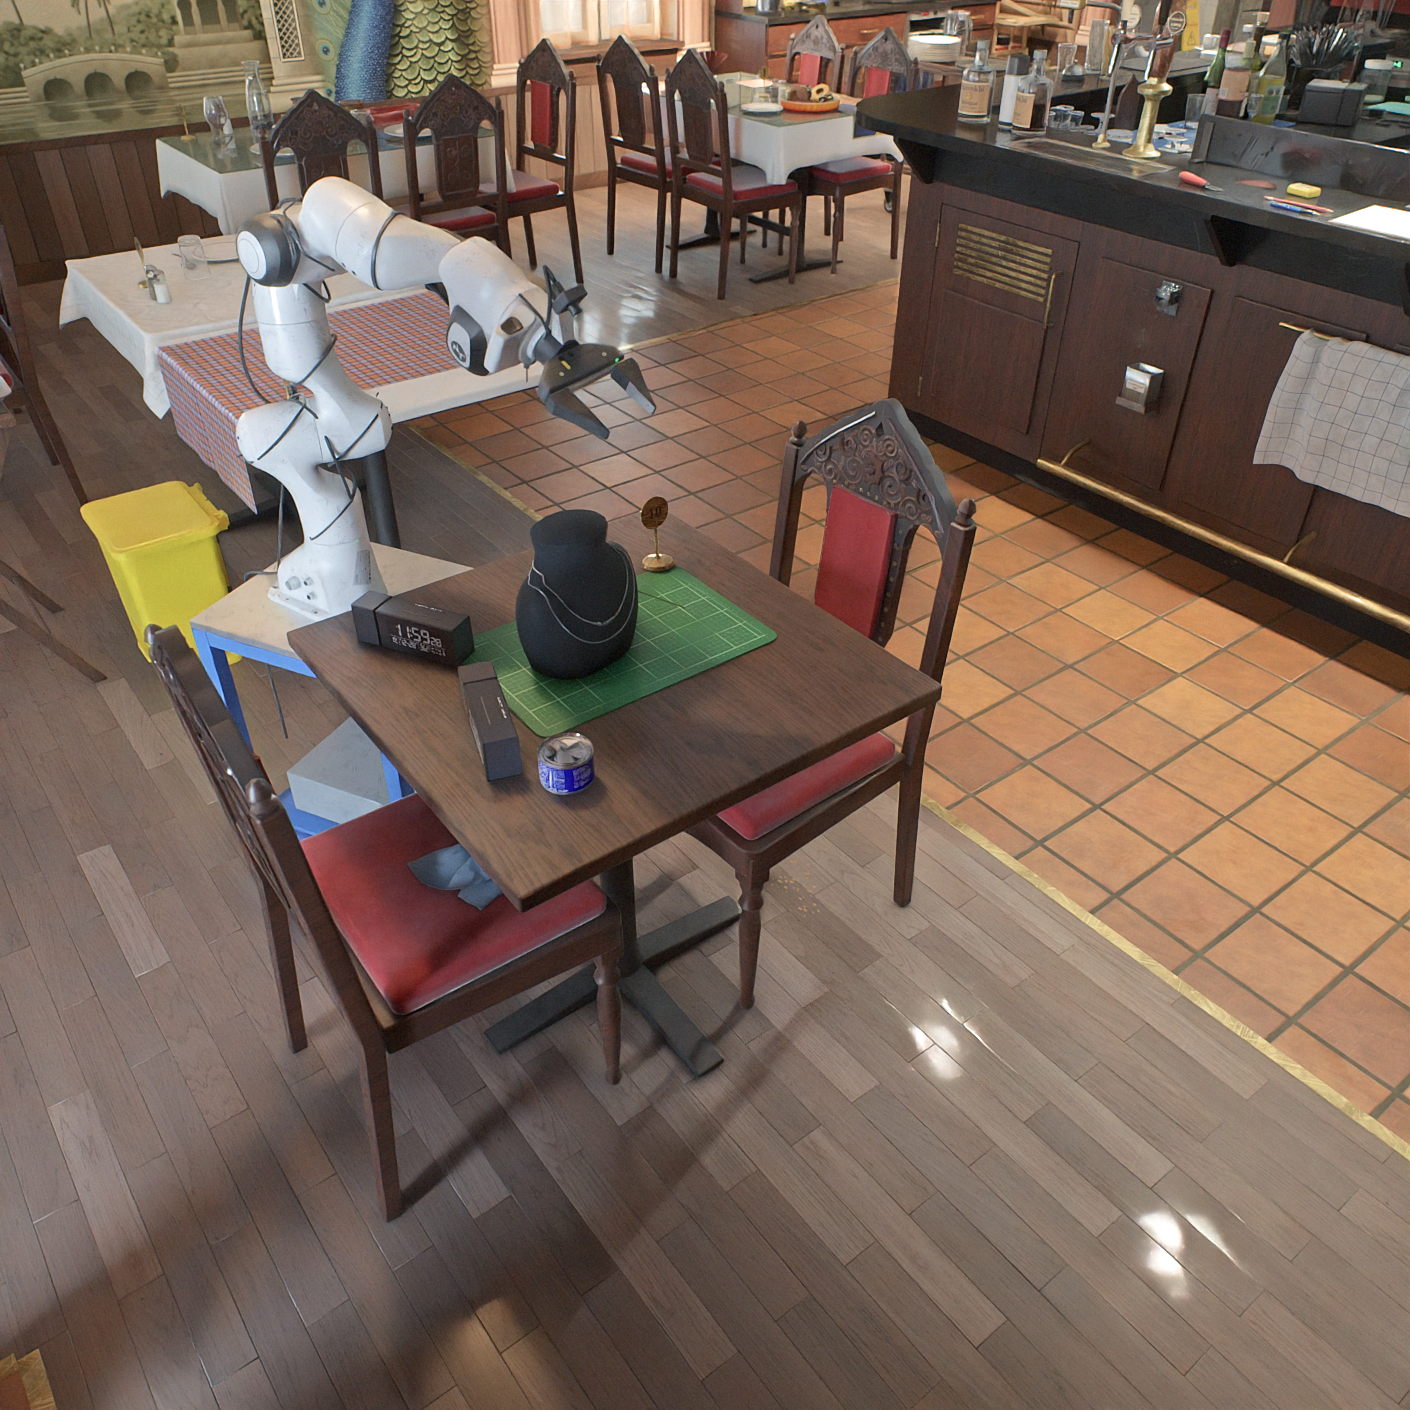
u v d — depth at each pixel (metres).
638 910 2.458
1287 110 4.656
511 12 6.475
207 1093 2.097
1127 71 4.400
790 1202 1.940
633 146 5.723
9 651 3.201
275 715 2.981
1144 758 2.874
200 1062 2.149
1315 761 2.870
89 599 3.416
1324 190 2.978
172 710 2.995
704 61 5.511
